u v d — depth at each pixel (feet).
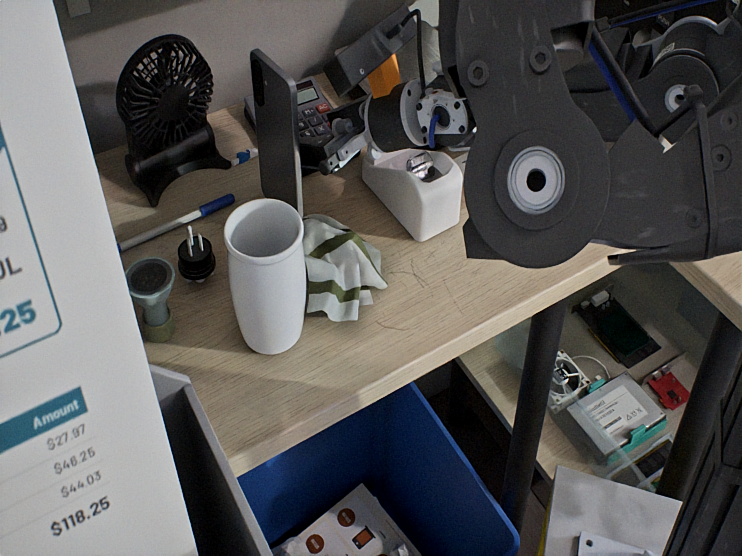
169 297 2.857
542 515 5.173
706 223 1.069
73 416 0.635
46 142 0.557
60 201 0.575
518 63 1.085
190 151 3.288
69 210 0.580
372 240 3.051
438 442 4.400
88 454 0.653
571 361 4.956
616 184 1.090
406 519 5.029
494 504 4.055
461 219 3.130
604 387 4.823
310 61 3.788
